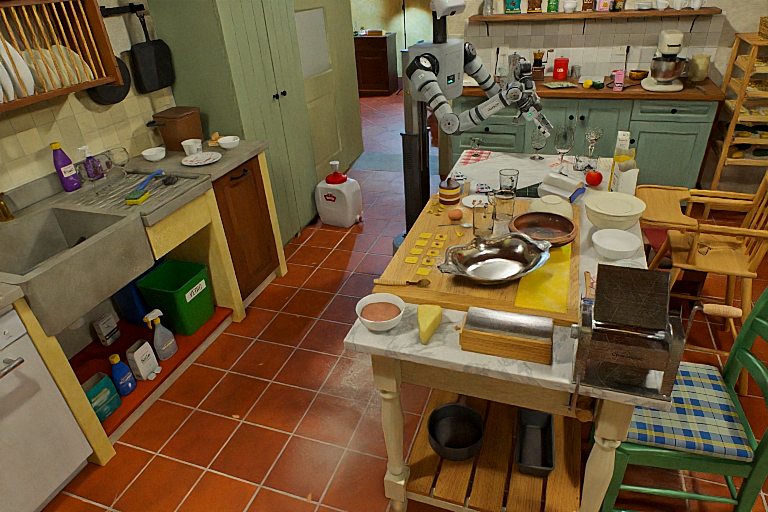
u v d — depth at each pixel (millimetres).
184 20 2669
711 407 1524
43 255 2153
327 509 1831
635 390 1114
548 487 1645
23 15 2019
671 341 1042
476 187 2106
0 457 1640
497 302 1403
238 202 2697
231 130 2928
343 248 3532
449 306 1421
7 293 1572
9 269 2025
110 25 2496
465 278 1518
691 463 1452
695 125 3303
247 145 2783
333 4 4307
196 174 2420
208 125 2965
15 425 1674
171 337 2454
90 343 2603
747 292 2019
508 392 1339
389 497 1711
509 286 1467
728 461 1432
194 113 2742
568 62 3727
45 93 1946
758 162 3310
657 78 3255
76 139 2388
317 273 3261
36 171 2225
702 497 1520
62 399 1830
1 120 2062
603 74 3771
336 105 4510
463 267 1535
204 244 2613
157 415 2276
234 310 2804
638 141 3475
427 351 1278
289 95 3324
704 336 2518
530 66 2444
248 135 2949
